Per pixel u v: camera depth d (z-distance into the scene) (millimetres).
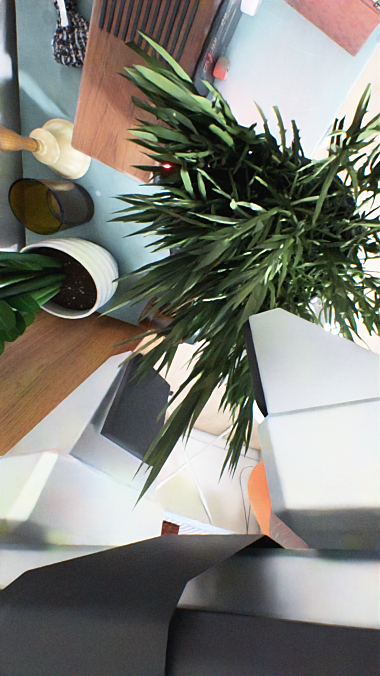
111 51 261
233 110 332
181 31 243
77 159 390
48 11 309
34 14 313
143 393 62
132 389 59
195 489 1840
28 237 511
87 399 54
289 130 333
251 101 323
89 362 521
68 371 487
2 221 464
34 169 427
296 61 294
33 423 389
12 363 463
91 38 258
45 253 414
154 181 332
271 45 291
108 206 441
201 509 1746
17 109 392
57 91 356
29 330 541
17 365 463
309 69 296
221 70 288
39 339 530
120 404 53
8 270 356
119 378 59
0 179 422
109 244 485
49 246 375
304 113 320
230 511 1793
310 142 336
